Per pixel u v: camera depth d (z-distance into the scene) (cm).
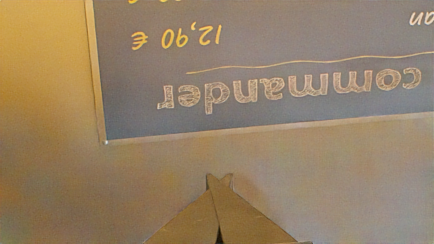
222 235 24.5
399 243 114.4
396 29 94.4
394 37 95.0
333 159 104.6
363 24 93.4
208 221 25.3
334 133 102.4
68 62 91.2
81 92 93.7
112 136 96.6
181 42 91.2
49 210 102.2
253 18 90.9
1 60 89.7
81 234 105.0
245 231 24.7
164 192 103.4
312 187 106.6
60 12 87.7
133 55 91.1
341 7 91.8
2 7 86.2
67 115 95.0
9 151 96.5
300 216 108.9
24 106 93.4
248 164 103.0
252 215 25.7
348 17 92.6
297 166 104.3
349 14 92.4
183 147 100.1
